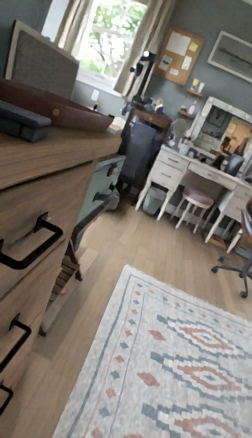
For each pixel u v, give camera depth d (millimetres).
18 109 207
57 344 972
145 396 906
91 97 2891
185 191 2661
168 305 1477
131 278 1572
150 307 1397
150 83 2725
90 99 2906
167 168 2520
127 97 2805
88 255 1619
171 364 1093
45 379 825
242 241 2687
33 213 326
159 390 951
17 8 677
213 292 1832
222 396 1024
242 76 2499
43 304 646
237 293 1965
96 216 933
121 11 2629
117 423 776
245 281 1998
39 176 302
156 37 2453
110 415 793
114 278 1512
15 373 653
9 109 191
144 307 1377
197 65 2572
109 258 1686
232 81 2554
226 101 2632
